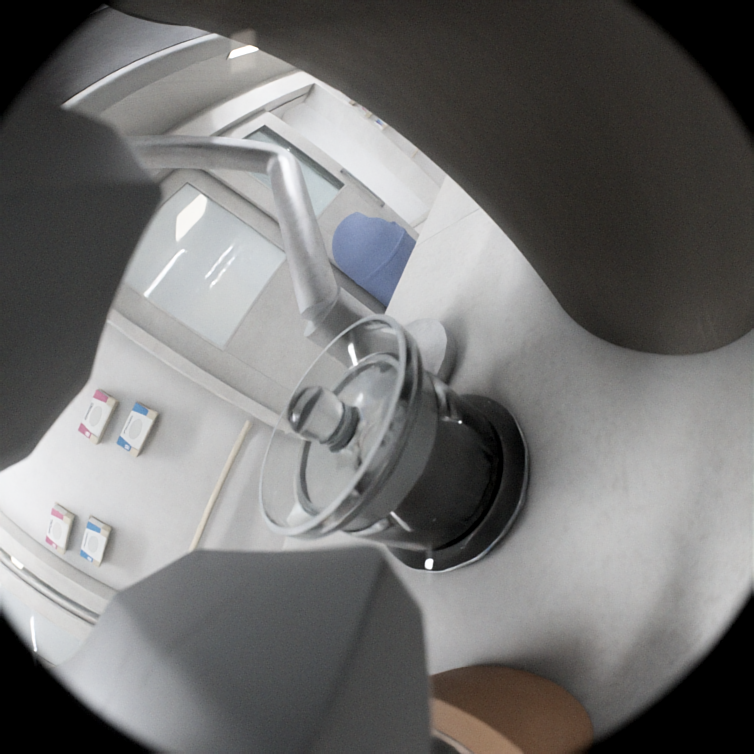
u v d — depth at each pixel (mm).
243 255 1597
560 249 85
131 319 1176
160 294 1292
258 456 1512
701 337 62
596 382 112
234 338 1500
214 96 1467
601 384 109
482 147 65
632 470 79
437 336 215
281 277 1711
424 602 114
